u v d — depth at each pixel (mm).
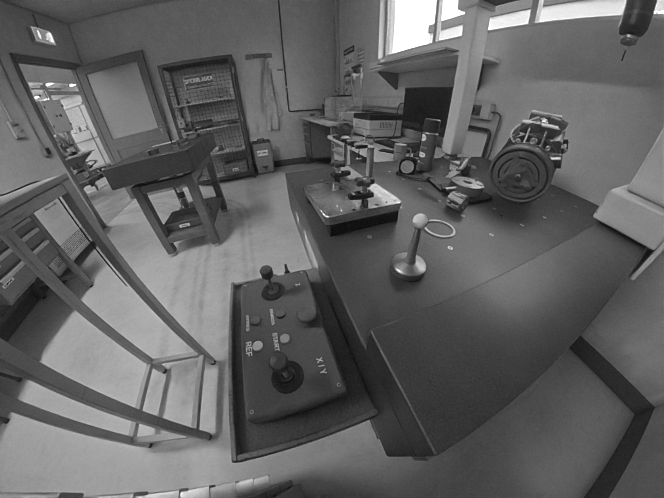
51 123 2281
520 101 900
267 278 355
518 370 168
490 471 554
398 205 479
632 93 455
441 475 573
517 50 804
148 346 989
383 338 211
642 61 385
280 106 3085
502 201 610
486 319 220
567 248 320
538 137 510
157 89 2328
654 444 344
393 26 1787
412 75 1606
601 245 324
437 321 224
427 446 134
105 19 1562
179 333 730
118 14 1596
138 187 1247
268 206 2366
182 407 764
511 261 377
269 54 2583
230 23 2176
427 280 347
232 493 276
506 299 240
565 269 276
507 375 166
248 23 2250
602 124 592
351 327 299
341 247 427
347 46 2480
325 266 392
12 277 718
